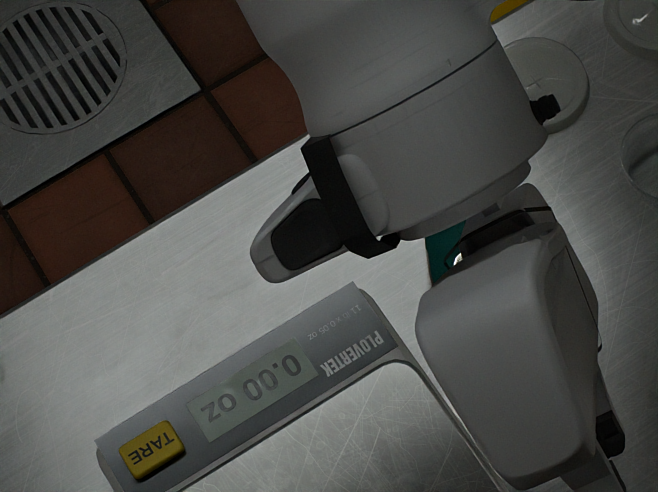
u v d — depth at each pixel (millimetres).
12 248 2039
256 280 999
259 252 661
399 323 979
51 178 2145
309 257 656
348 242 646
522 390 587
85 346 990
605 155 1016
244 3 641
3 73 2206
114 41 2158
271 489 890
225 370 937
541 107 651
